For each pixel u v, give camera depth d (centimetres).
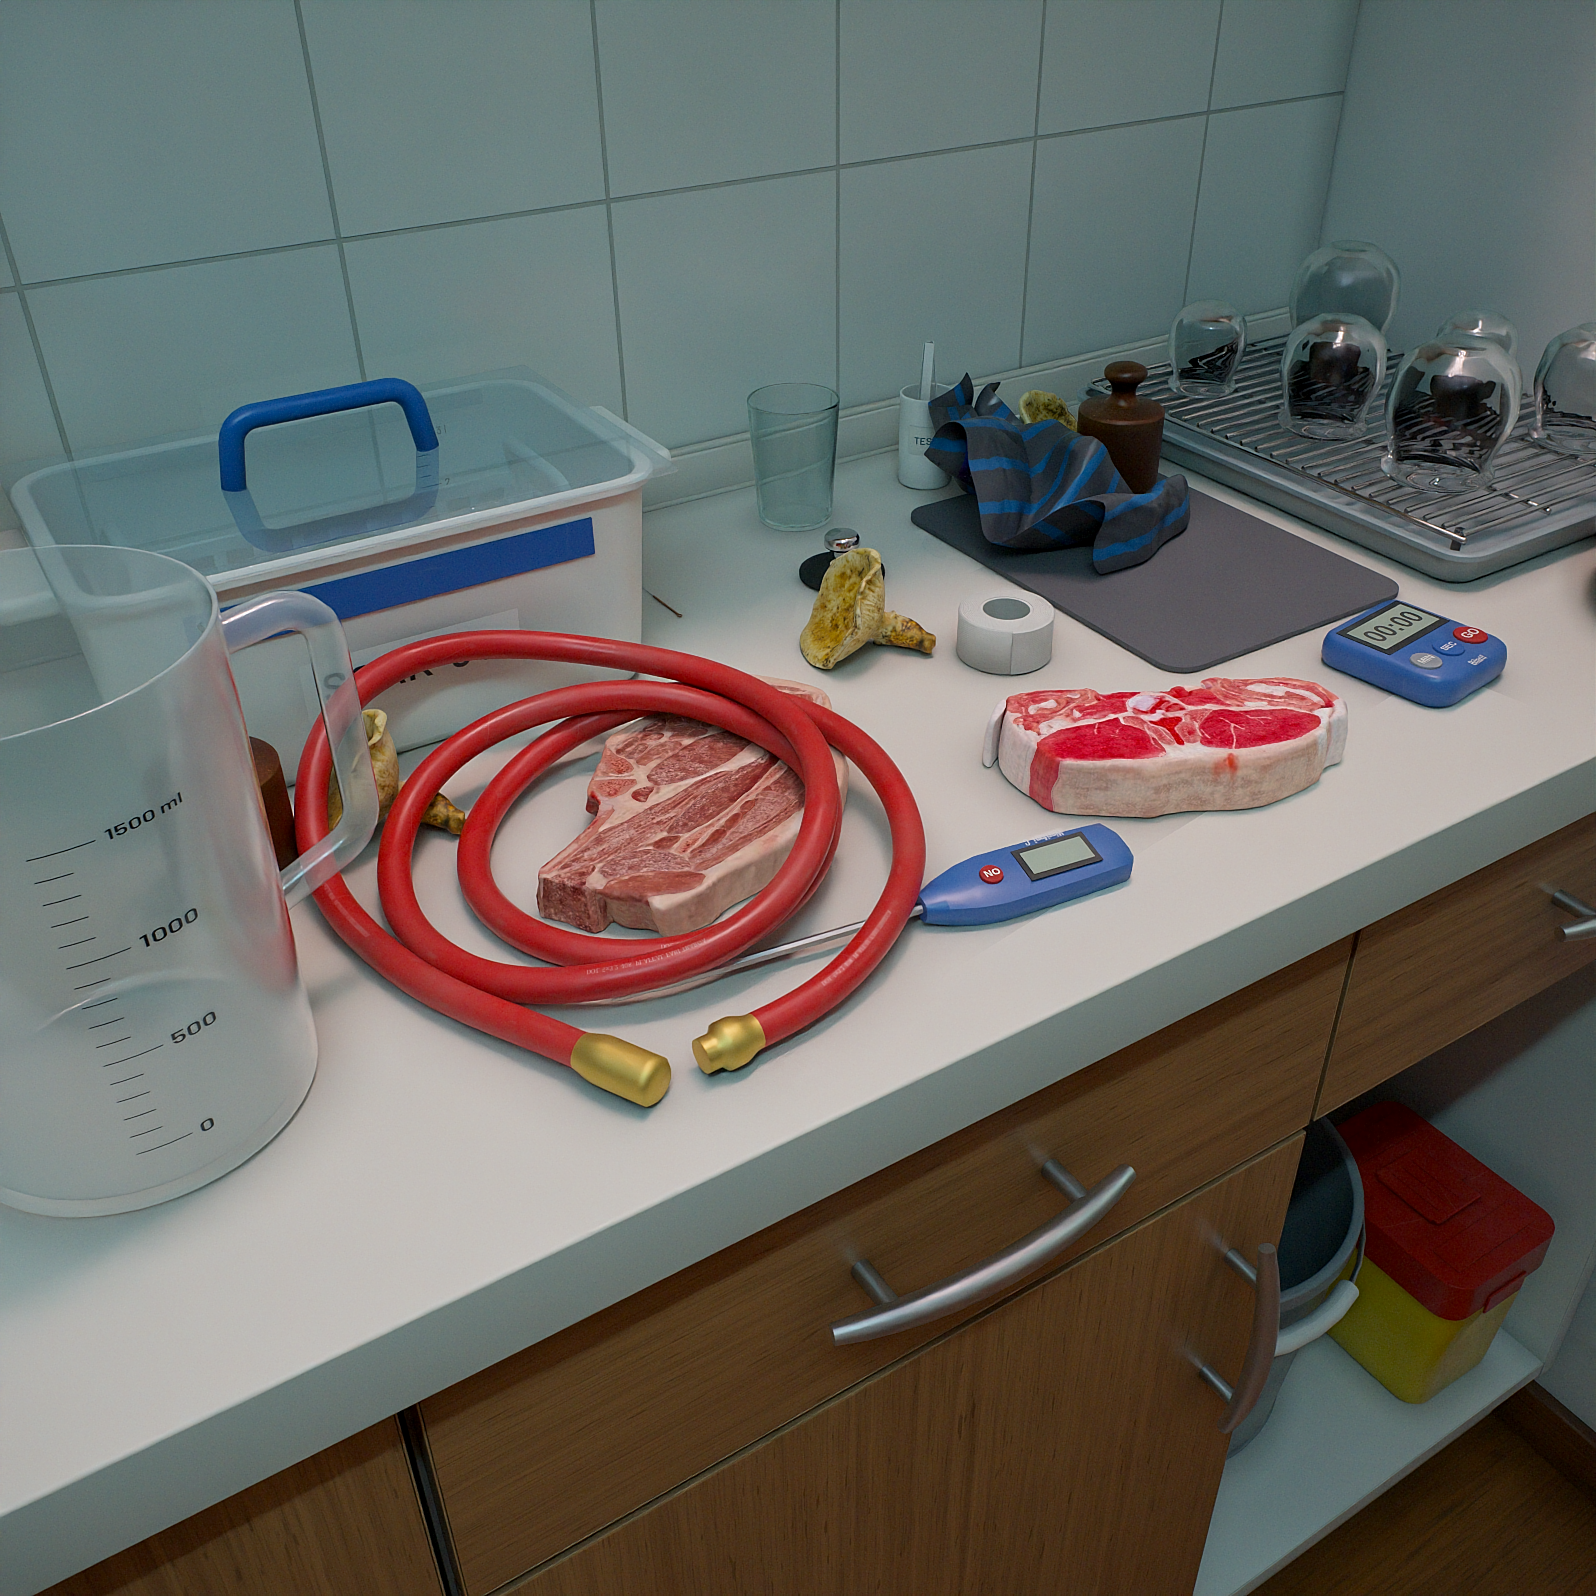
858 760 64.1
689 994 55.6
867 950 54.8
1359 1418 121.9
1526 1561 123.8
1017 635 73.7
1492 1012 81.2
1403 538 83.3
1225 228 108.2
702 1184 48.3
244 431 65.5
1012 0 90.2
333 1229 46.7
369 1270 45.4
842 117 87.8
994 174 95.4
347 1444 48.2
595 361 86.7
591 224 82.7
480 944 58.1
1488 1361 126.2
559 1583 58.5
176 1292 44.8
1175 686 74.0
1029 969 56.6
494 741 65.2
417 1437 52.2
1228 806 64.7
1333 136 109.6
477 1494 53.1
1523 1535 125.6
